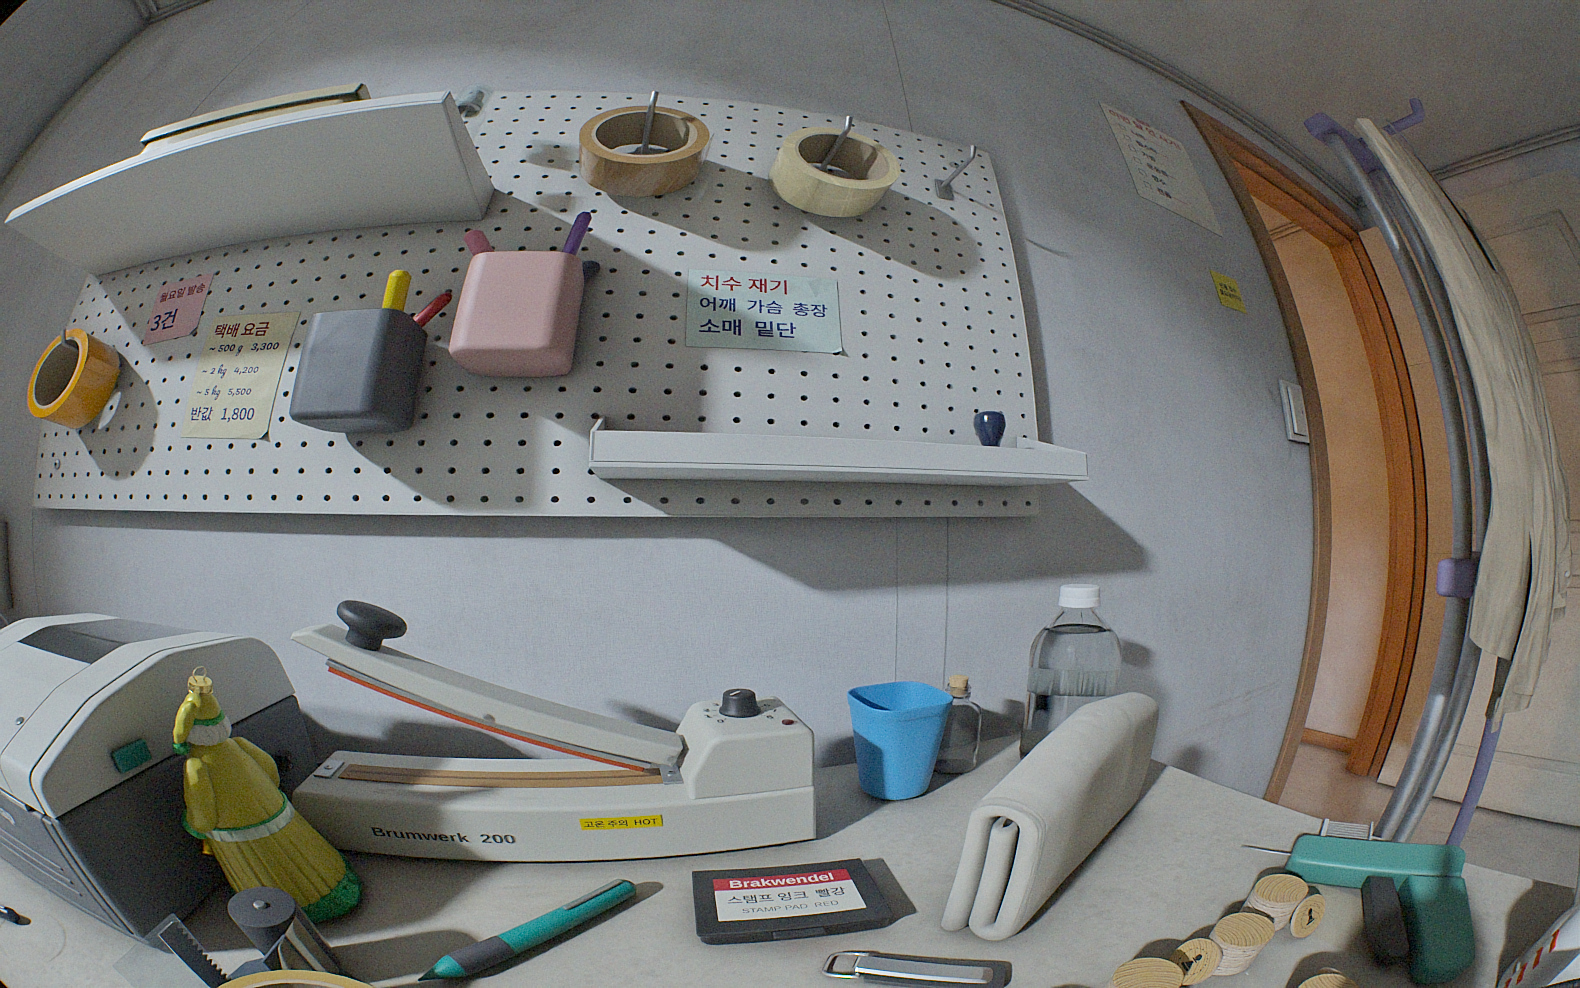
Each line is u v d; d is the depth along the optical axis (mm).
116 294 227
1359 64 446
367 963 107
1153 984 103
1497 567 168
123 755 96
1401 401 1015
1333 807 867
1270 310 696
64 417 187
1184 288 616
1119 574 540
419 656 348
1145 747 284
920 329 460
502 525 375
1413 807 284
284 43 252
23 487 193
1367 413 1230
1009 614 496
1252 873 183
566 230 375
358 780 225
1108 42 680
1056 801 191
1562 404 518
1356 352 1231
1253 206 724
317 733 311
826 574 446
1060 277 542
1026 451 383
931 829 302
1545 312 501
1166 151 665
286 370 305
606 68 400
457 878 203
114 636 197
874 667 454
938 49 536
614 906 205
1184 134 705
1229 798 278
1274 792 662
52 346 166
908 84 510
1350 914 112
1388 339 1024
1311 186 896
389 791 222
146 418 255
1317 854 162
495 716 257
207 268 269
